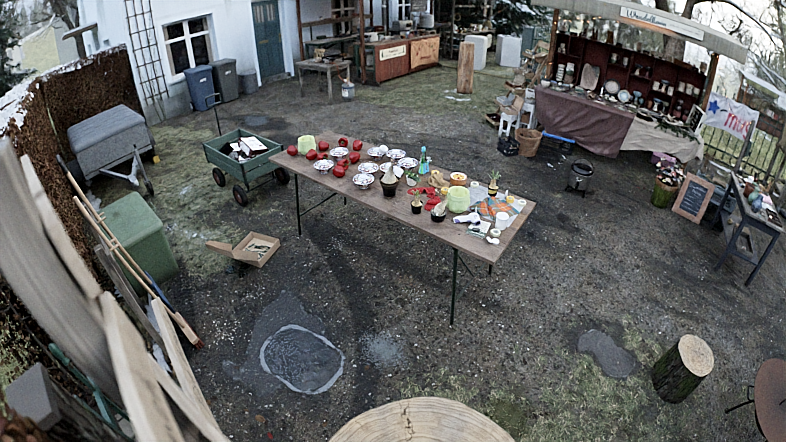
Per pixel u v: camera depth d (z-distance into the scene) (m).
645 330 2.155
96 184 4.055
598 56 4.277
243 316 2.381
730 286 2.373
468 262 2.852
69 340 0.330
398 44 7.238
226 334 2.240
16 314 1.044
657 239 3.011
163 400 0.406
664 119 3.549
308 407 1.840
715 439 1.309
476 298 2.533
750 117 3.777
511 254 2.919
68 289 0.321
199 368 1.995
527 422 1.724
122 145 3.619
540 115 4.537
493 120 5.184
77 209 3.530
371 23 9.420
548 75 4.651
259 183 3.927
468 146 4.688
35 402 0.351
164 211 3.479
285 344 2.203
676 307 2.288
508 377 1.983
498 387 1.931
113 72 4.908
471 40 8.270
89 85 4.610
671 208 3.464
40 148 2.103
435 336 2.267
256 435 1.668
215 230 3.208
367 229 3.223
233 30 6.518
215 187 3.876
